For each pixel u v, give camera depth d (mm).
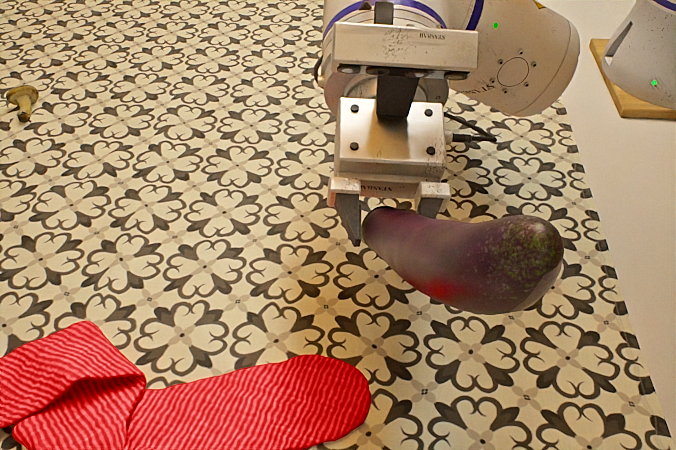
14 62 934
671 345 555
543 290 256
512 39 532
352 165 427
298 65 919
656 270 620
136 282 614
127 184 724
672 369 537
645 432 494
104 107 842
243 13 1047
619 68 834
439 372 536
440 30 389
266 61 929
